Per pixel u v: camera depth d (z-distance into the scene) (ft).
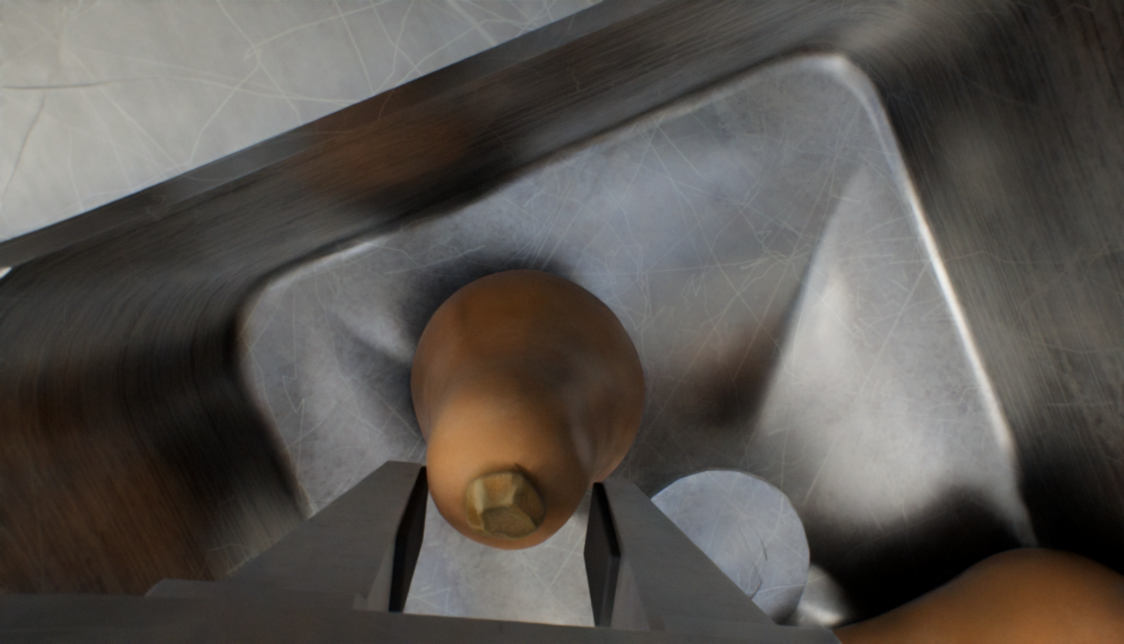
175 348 0.634
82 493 0.466
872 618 0.823
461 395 0.477
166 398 0.611
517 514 0.411
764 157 0.828
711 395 0.838
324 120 0.345
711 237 0.827
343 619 0.252
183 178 0.341
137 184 0.331
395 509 0.436
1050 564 0.759
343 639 0.242
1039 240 0.700
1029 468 0.873
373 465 0.798
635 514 0.476
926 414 0.870
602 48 0.439
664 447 0.835
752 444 0.847
